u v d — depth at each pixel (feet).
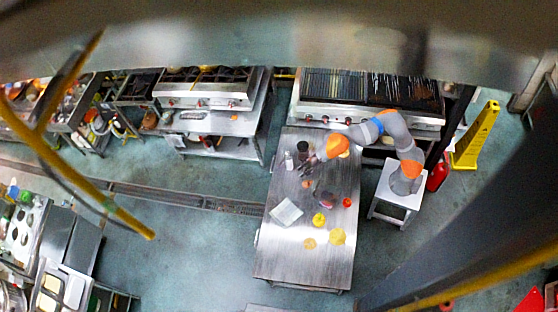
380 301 4.829
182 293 8.918
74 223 8.429
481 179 9.588
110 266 9.534
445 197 9.484
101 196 2.575
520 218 1.230
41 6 0.706
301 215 7.429
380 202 9.727
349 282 6.493
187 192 10.696
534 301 7.036
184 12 0.728
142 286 9.109
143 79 10.320
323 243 7.023
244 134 9.040
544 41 0.545
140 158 11.684
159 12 0.733
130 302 8.842
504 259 1.659
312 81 8.637
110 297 7.386
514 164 1.359
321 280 6.597
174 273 9.271
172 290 8.987
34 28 0.791
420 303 3.165
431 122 7.599
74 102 9.916
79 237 8.586
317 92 8.430
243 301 8.654
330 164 8.019
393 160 8.468
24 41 0.849
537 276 7.462
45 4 0.700
